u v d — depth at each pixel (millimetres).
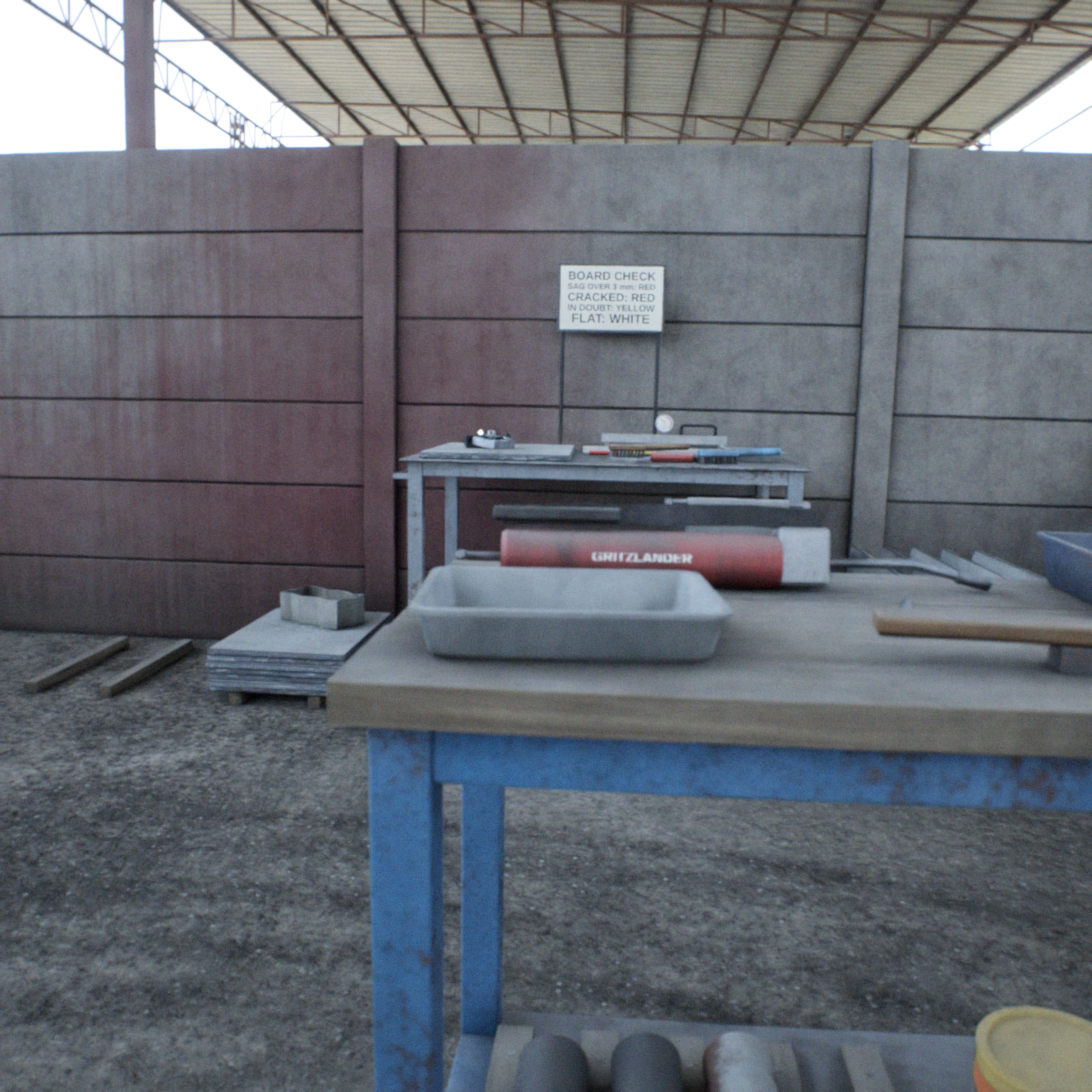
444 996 1550
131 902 1807
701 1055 1052
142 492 3694
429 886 659
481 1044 1094
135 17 3816
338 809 2251
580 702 609
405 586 3662
